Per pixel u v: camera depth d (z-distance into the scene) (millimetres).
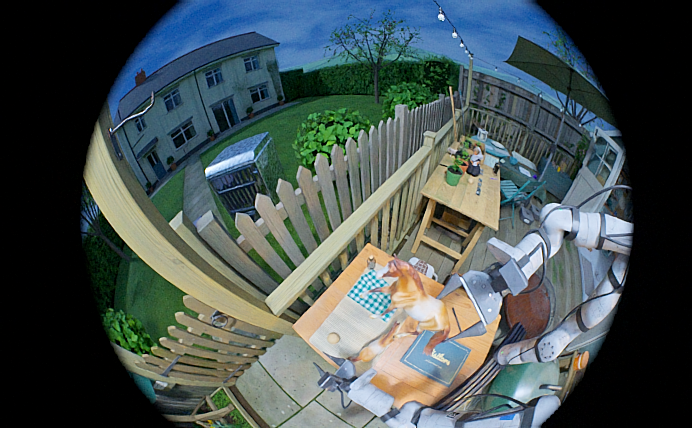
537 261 179
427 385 392
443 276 1398
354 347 544
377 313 635
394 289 266
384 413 209
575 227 122
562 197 1671
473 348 453
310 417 624
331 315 644
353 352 529
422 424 141
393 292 264
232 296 324
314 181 894
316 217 988
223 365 607
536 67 698
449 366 420
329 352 532
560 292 836
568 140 1334
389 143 1307
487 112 2665
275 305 515
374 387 292
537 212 1584
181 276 196
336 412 674
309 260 638
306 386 833
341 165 973
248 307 380
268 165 1698
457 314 577
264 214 688
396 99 2716
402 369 461
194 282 226
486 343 447
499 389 253
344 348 543
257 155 1467
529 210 1740
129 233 88
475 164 1135
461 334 217
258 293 749
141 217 109
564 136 1387
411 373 443
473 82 2421
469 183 1140
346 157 1042
